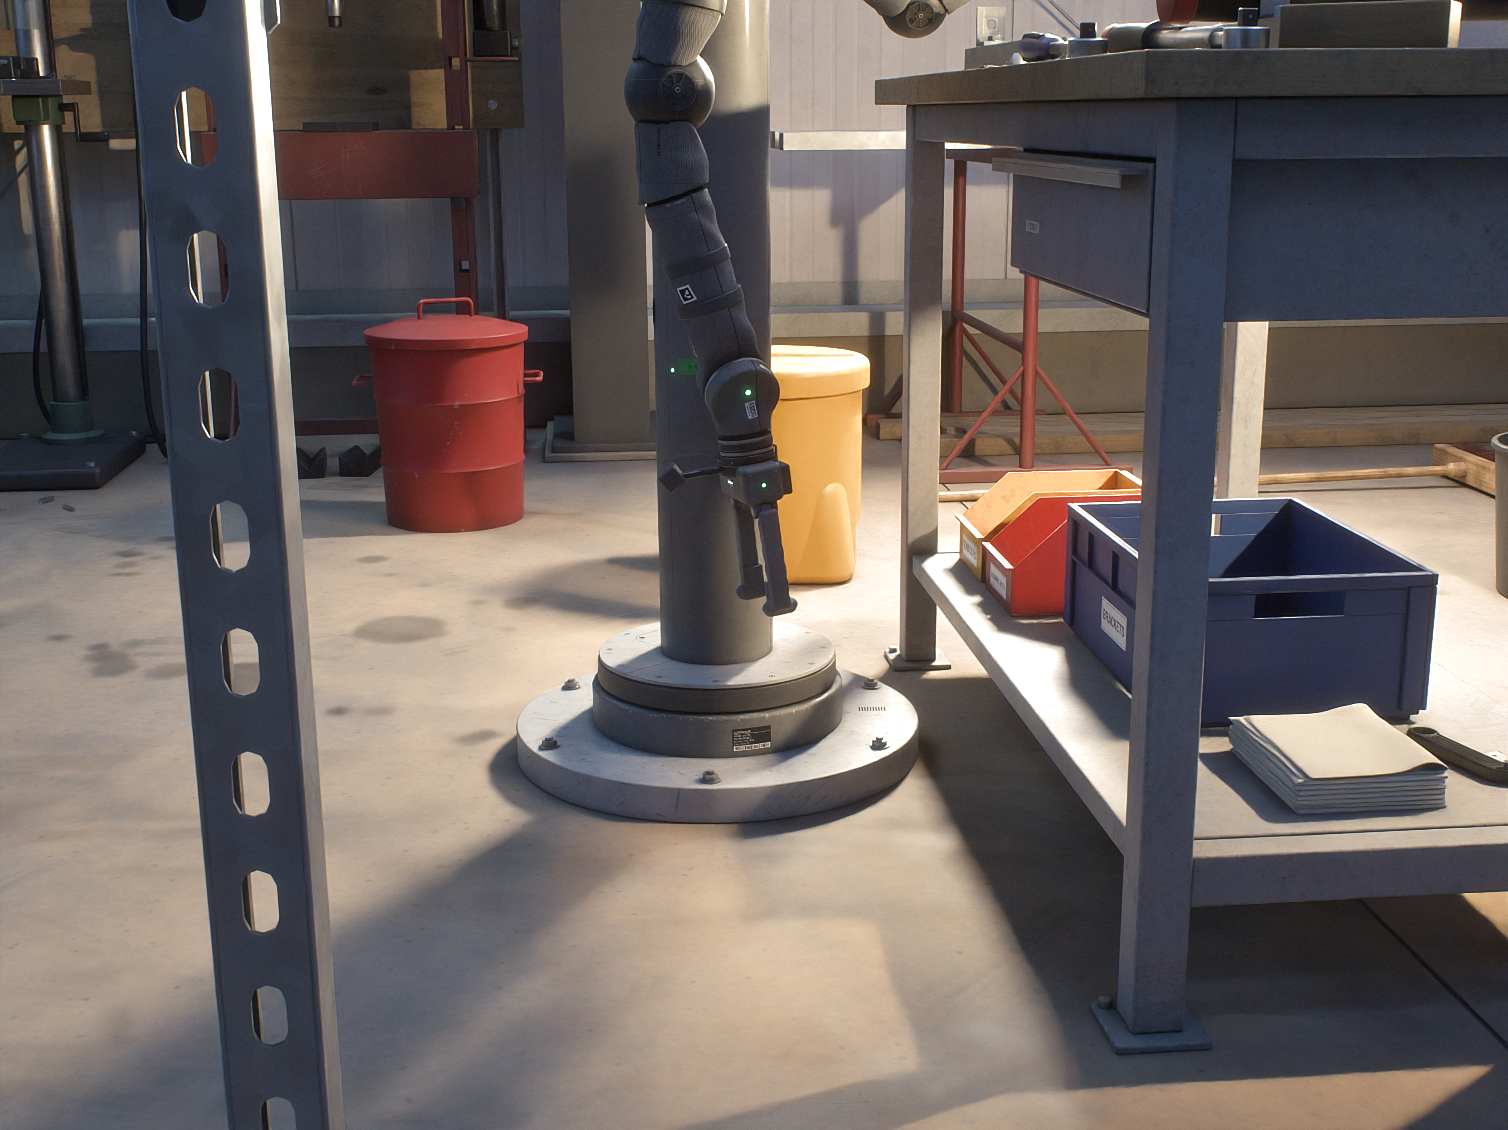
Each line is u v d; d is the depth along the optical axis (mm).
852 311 4964
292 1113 1552
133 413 4827
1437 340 5131
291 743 701
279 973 724
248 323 660
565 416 4874
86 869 2060
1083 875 2021
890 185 5067
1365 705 1882
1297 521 2282
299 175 4285
